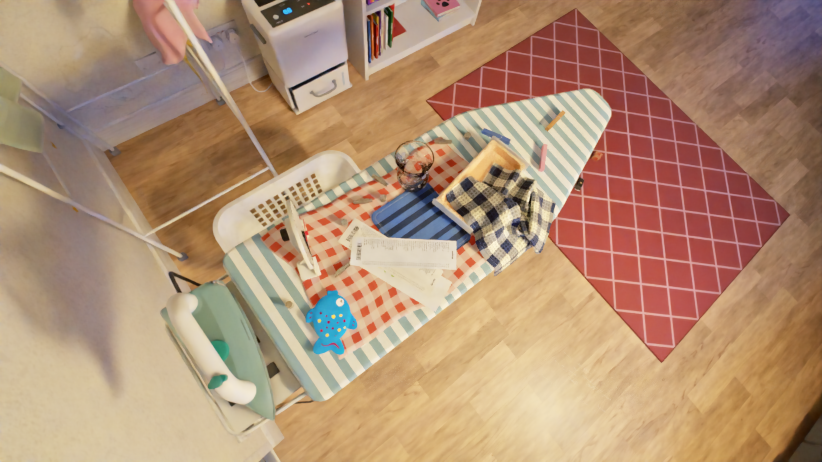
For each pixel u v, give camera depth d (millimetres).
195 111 1781
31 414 586
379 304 766
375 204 829
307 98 1760
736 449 1648
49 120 1383
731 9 2516
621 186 1970
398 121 1914
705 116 2202
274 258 766
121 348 899
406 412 1515
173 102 1685
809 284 1953
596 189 1944
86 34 1276
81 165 1384
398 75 1998
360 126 1876
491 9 2227
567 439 1567
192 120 1766
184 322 600
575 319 1727
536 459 1528
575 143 952
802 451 1606
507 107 957
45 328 724
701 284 1861
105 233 1208
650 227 1920
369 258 790
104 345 849
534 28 2228
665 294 1819
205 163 1712
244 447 1132
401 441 1482
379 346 743
